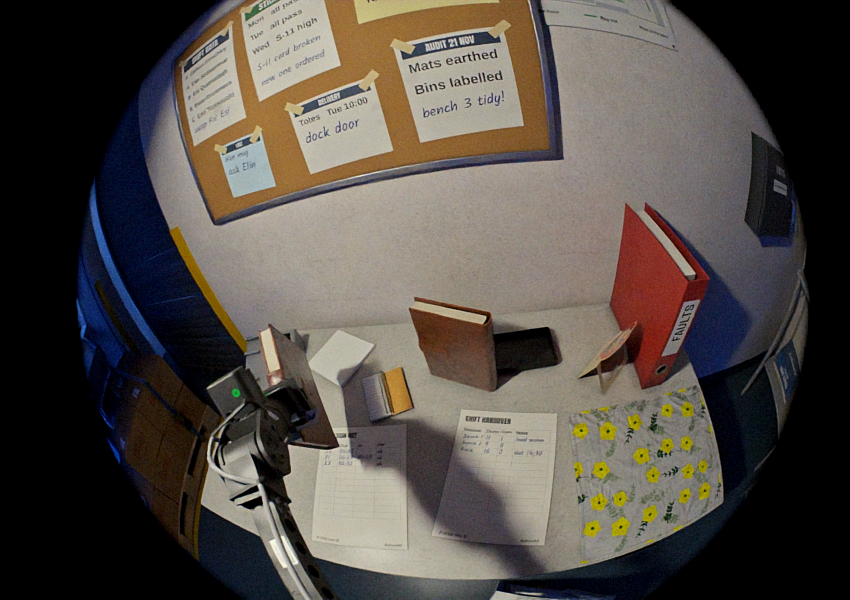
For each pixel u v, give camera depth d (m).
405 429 0.668
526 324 0.845
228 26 0.365
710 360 1.062
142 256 1.293
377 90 0.535
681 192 0.620
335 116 0.569
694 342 0.980
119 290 1.606
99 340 1.635
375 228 0.762
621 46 0.421
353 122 0.579
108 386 1.875
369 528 0.492
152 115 0.481
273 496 0.222
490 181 0.671
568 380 0.689
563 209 0.698
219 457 0.232
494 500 0.511
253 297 0.939
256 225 0.762
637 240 0.601
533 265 0.806
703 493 0.357
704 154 0.535
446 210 0.723
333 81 0.518
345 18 0.422
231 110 0.532
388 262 0.825
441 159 0.631
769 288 0.765
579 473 0.514
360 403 0.741
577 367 0.710
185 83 0.443
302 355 0.641
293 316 0.981
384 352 0.858
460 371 0.704
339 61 0.488
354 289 0.891
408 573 0.409
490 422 0.648
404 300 0.906
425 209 0.724
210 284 0.915
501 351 0.790
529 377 0.719
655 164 0.589
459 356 0.666
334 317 0.969
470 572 0.399
